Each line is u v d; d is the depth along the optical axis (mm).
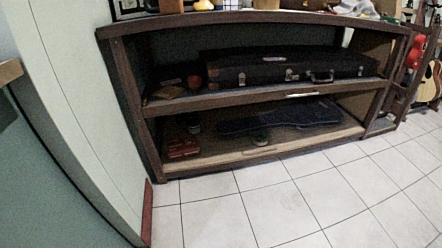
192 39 1076
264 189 908
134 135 808
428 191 738
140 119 708
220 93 766
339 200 807
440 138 1076
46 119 291
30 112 274
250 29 1106
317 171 974
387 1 777
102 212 488
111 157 536
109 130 553
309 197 844
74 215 376
